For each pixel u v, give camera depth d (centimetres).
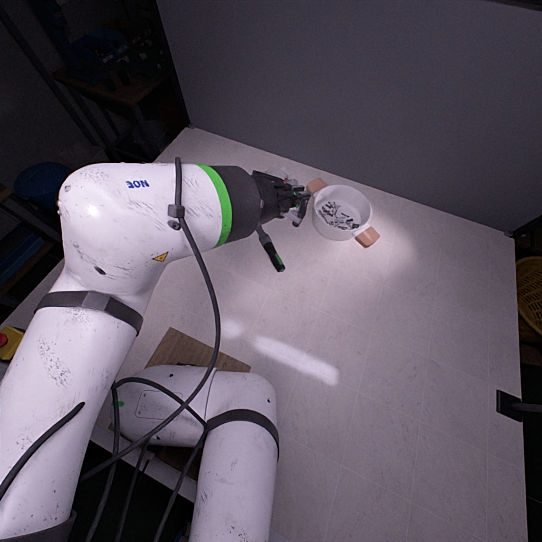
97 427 62.4
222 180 26.9
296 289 81.0
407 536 55.2
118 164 21.2
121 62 161.6
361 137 87.0
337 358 71.7
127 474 127.0
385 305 79.6
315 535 54.7
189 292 79.1
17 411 20.0
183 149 109.0
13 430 19.3
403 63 65.5
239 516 27.5
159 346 69.9
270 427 39.2
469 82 63.3
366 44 65.4
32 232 155.7
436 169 85.5
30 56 140.2
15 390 20.8
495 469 61.3
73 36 162.3
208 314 76.1
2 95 142.3
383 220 95.2
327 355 72.0
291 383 68.3
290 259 86.0
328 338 74.2
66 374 22.3
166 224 21.6
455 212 96.5
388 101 74.3
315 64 74.2
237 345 72.3
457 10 54.3
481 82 62.4
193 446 42.8
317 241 89.7
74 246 19.8
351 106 79.8
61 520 19.7
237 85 90.0
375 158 91.5
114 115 209.0
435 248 90.3
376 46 64.9
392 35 61.9
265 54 77.5
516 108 63.7
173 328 72.4
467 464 61.5
